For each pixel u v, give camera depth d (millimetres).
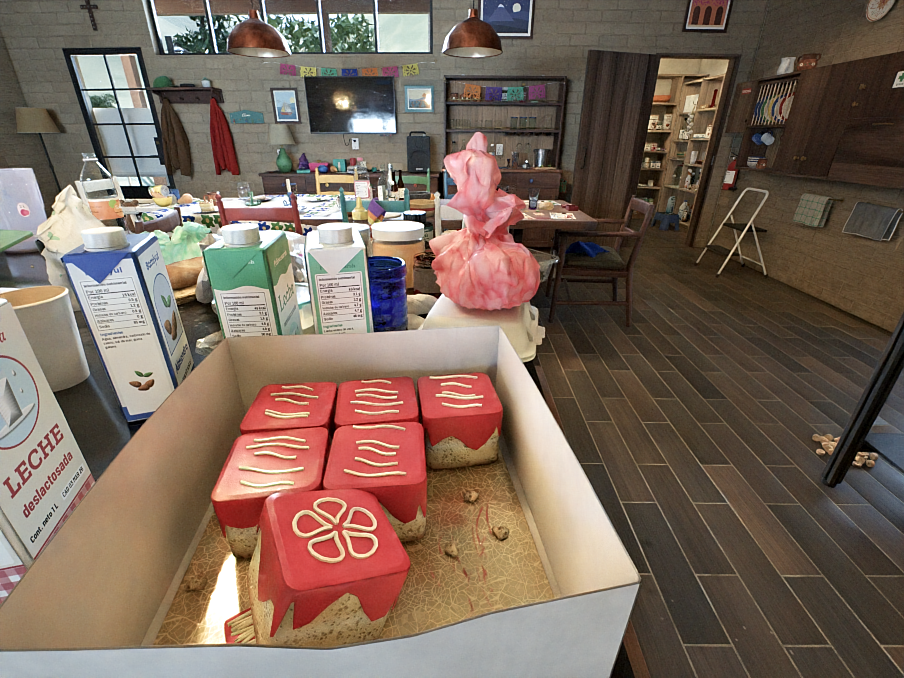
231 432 418
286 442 339
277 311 448
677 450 1815
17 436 279
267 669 178
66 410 493
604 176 4730
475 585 298
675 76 6280
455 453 394
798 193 3795
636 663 285
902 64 2598
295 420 366
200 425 358
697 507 1532
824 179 3177
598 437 1893
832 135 3108
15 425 278
